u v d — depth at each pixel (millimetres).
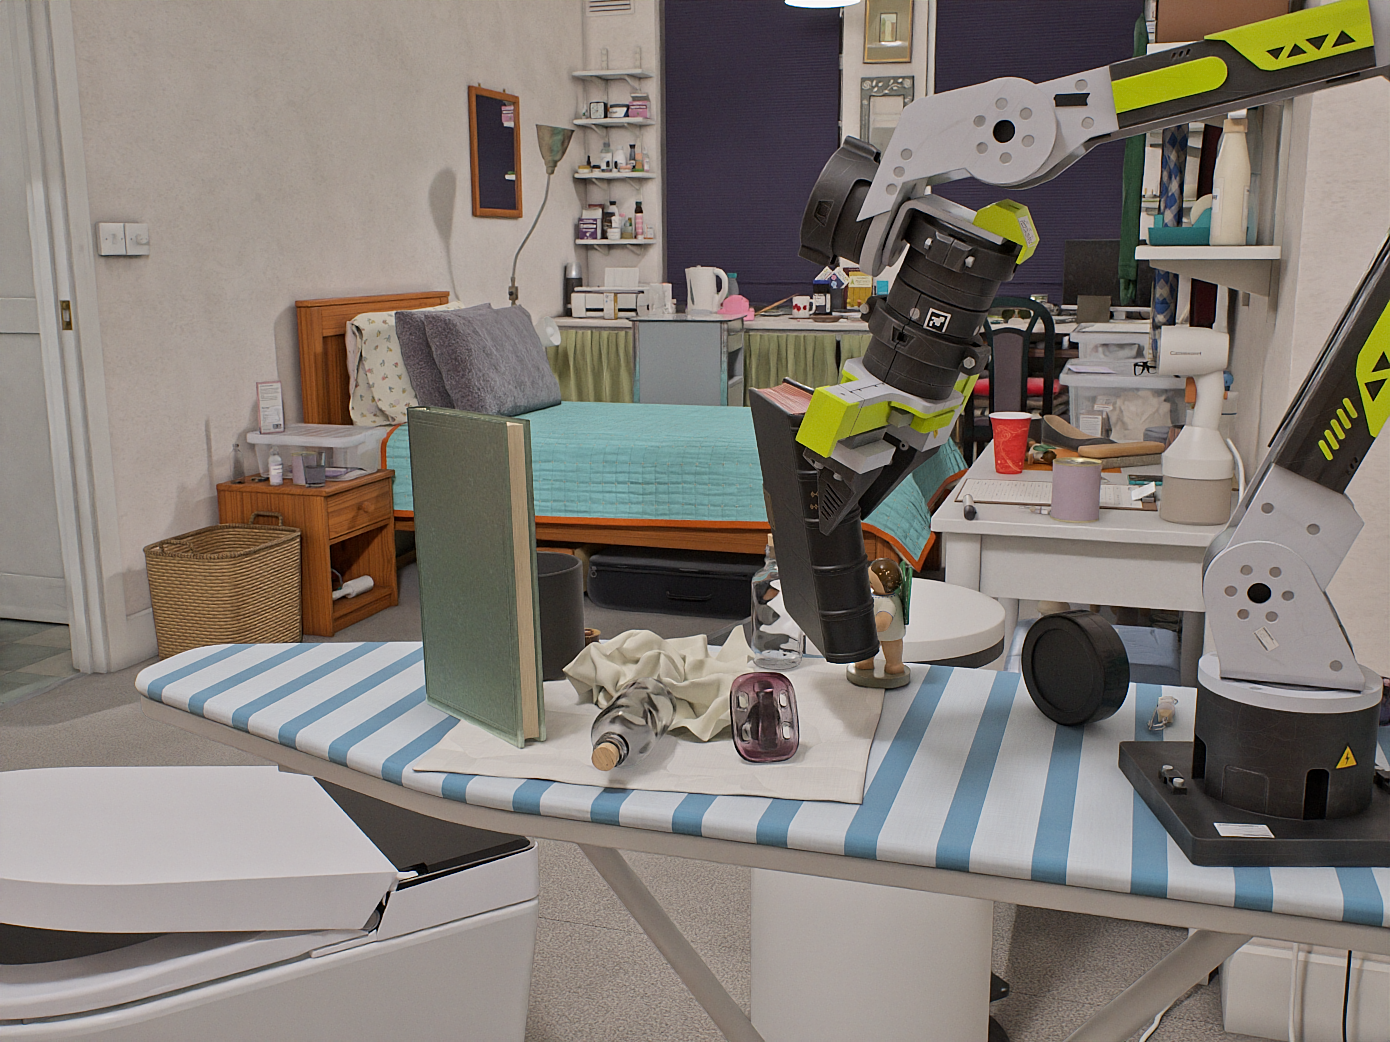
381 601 4491
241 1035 1496
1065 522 2125
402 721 932
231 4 4206
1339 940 682
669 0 6667
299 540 4071
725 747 875
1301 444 706
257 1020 1501
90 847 1472
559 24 6515
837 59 6475
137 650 3942
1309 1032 2037
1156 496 2338
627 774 831
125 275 3835
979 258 747
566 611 1009
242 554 3799
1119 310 5978
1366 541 1901
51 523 4281
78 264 3649
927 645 1723
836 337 6112
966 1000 1865
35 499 4283
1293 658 726
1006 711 945
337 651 1093
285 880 1485
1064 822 764
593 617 4403
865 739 888
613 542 4389
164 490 4040
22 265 4127
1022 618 4364
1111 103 709
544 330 5669
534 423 4652
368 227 5018
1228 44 682
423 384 4675
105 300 3767
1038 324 5897
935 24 6303
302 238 4629
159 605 3853
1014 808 783
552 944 2346
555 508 4375
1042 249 6350
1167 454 2115
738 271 6821
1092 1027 845
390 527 4499
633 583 4437
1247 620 730
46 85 3538
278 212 4494
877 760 857
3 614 4401
